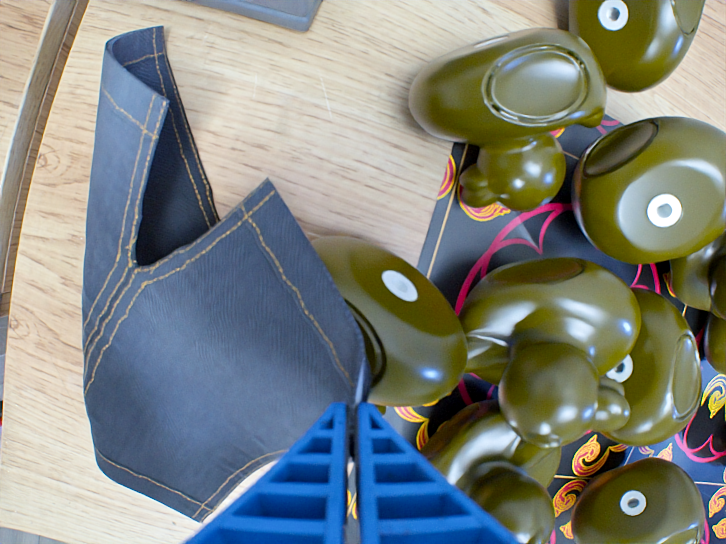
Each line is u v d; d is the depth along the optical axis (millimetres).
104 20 172
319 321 132
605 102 145
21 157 184
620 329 153
